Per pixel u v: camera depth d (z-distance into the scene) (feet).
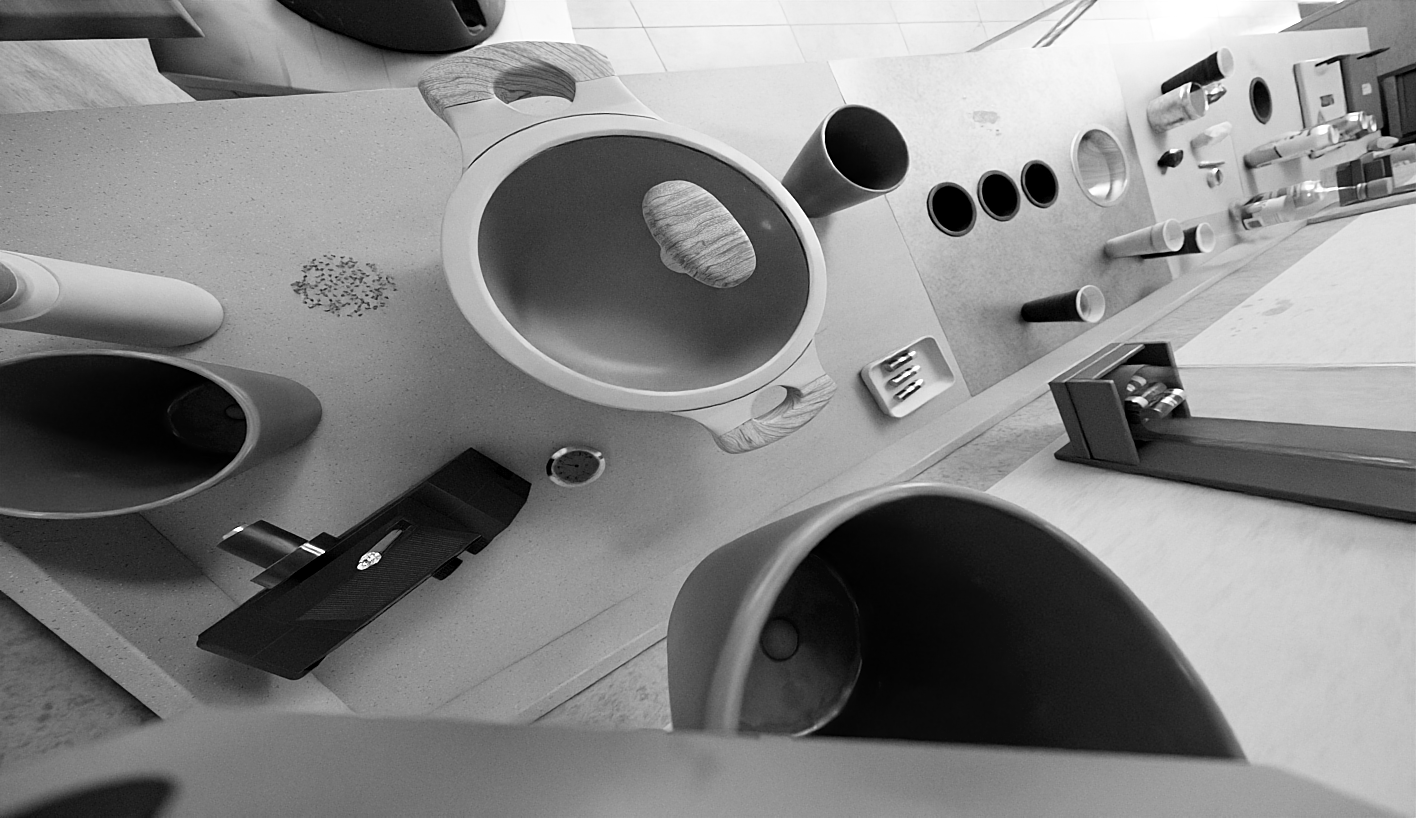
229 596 0.858
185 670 0.717
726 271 0.627
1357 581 0.660
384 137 0.959
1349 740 0.497
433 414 1.002
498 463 1.060
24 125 0.745
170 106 0.819
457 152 1.019
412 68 1.339
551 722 0.912
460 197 0.670
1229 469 0.942
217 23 1.155
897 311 1.630
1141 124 2.421
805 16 5.132
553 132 0.724
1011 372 1.932
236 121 0.858
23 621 0.663
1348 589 0.654
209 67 1.149
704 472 1.296
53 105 1.455
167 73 1.117
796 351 0.940
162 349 0.817
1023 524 0.290
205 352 0.841
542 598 1.106
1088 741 0.277
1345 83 4.048
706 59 4.589
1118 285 2.326
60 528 0.686
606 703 0.913
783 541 0.224
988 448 1.440
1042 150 2.020
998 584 0.340
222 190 0.850
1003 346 1.906
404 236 0.976
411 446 0.985
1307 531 0.768
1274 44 3.293
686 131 0.828
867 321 1.567
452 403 1.018
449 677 1.020
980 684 0.345
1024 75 1.956
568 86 0.756
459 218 0.668
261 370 0.876
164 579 0.773
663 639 1.050
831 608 0.465
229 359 0.856
